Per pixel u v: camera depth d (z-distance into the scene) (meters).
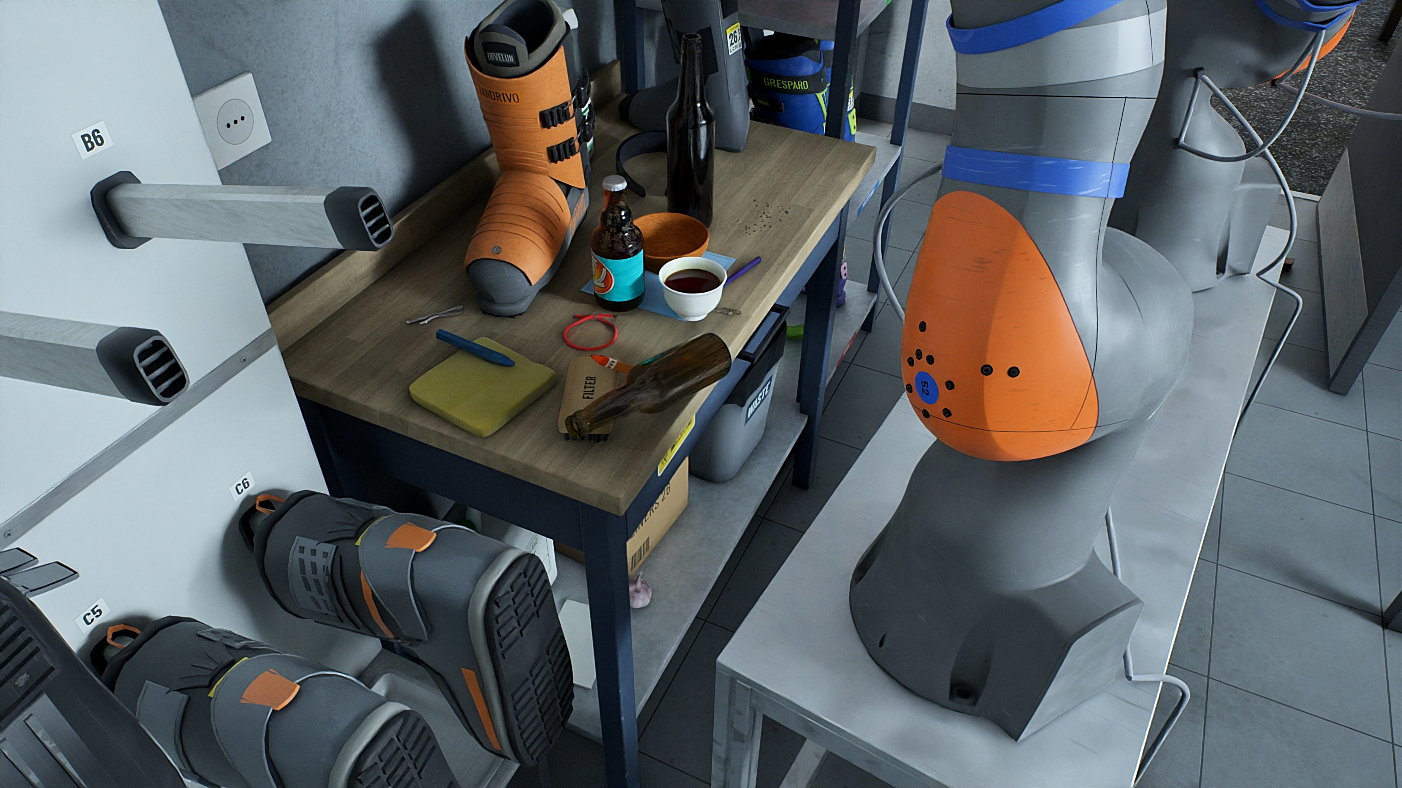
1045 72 0.622
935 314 0.694
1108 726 0.900
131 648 0.907
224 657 0.870
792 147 1.653
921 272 0.715
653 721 1.726
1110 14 0.603
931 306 0.697
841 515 1.097
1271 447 2.278
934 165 0.763
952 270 0.682
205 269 0.929
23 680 0.422
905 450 1.179
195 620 0.963
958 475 0.849
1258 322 1.385
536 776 1.380
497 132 1.240
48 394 0.820
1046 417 0.686
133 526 0.941
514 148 1.251
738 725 1.002
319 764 0.778
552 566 1.648
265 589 1.142
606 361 1.114
